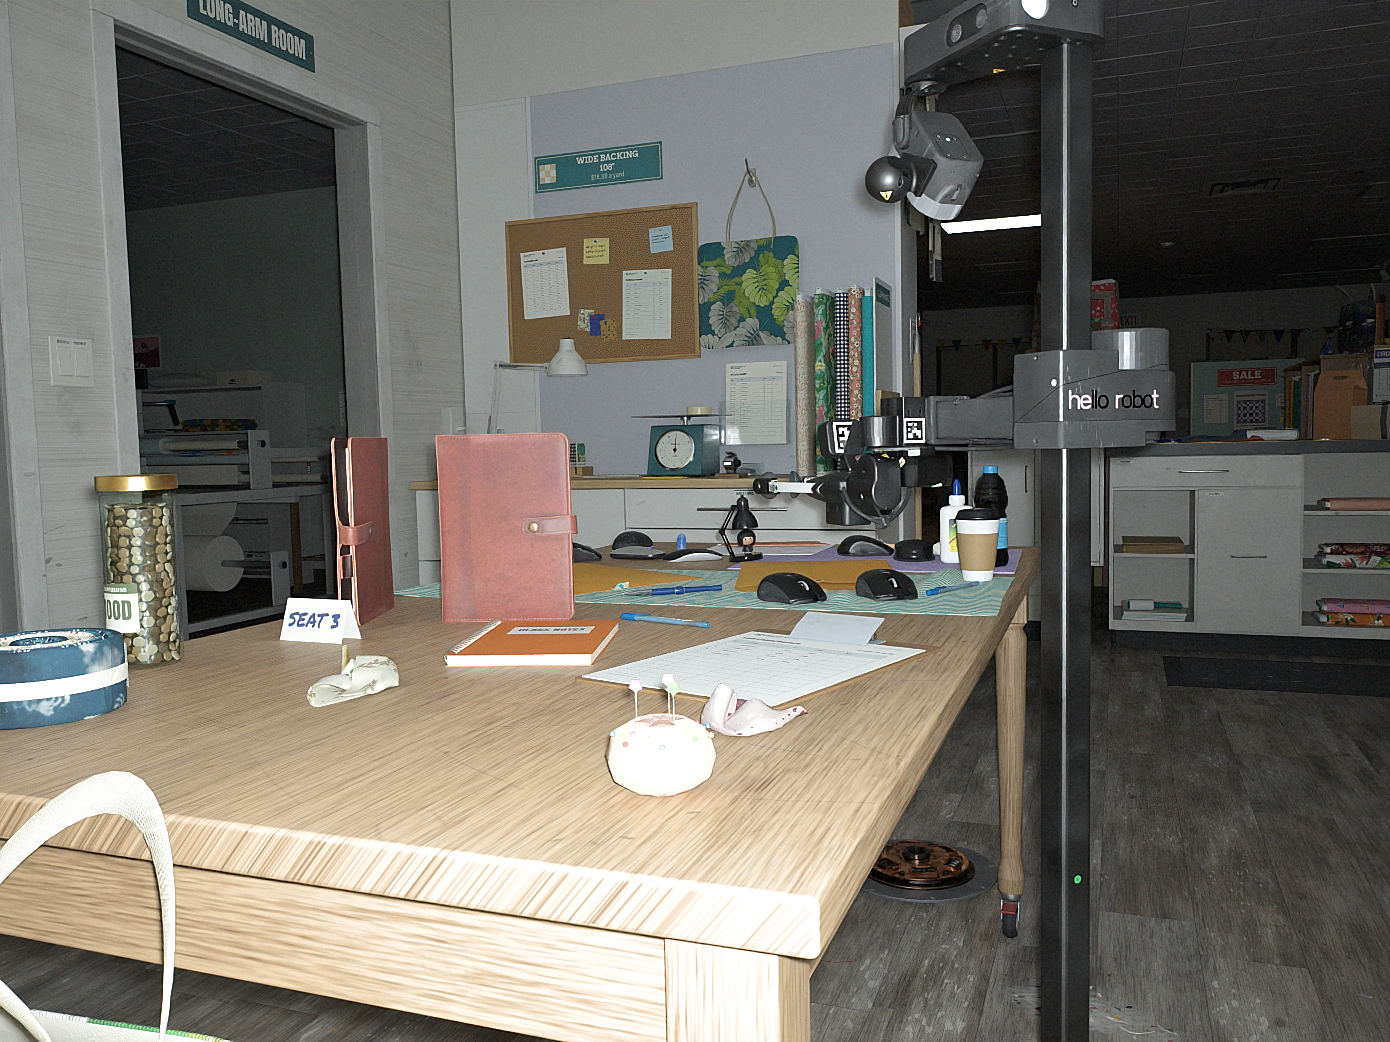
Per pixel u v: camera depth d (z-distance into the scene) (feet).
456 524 4.582
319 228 26.029
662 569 6.331
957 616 4.471
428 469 13.122
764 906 1.798
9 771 2.587
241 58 10.249
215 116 20.215
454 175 13.602
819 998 6.403
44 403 8.434
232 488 19.347
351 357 12.282
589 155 12.933
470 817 2.194
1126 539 16.702
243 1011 6.405
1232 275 44.496
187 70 10.150
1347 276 45.253
